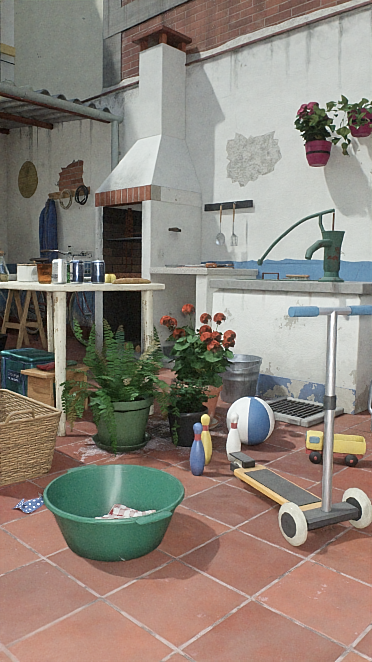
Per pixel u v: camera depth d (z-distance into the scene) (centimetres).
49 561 139.5
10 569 135.0
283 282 316.8
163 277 443.5
